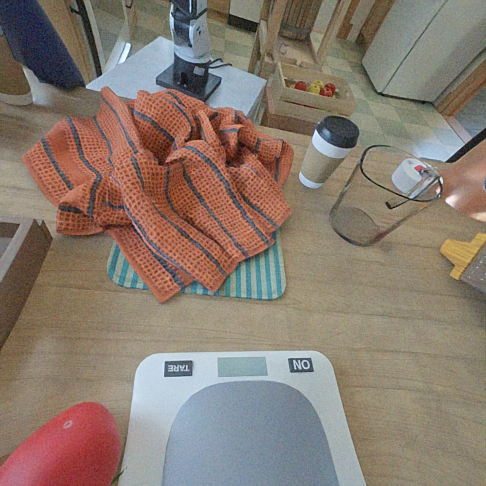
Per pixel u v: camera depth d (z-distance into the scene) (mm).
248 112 796
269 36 2017
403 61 2876
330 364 301
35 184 373
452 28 2759
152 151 428
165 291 321
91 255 334
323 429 256
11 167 380
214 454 228
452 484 290
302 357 299
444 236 500
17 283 270
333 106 1599
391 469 280
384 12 3447
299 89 1628
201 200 390
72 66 485
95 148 428
